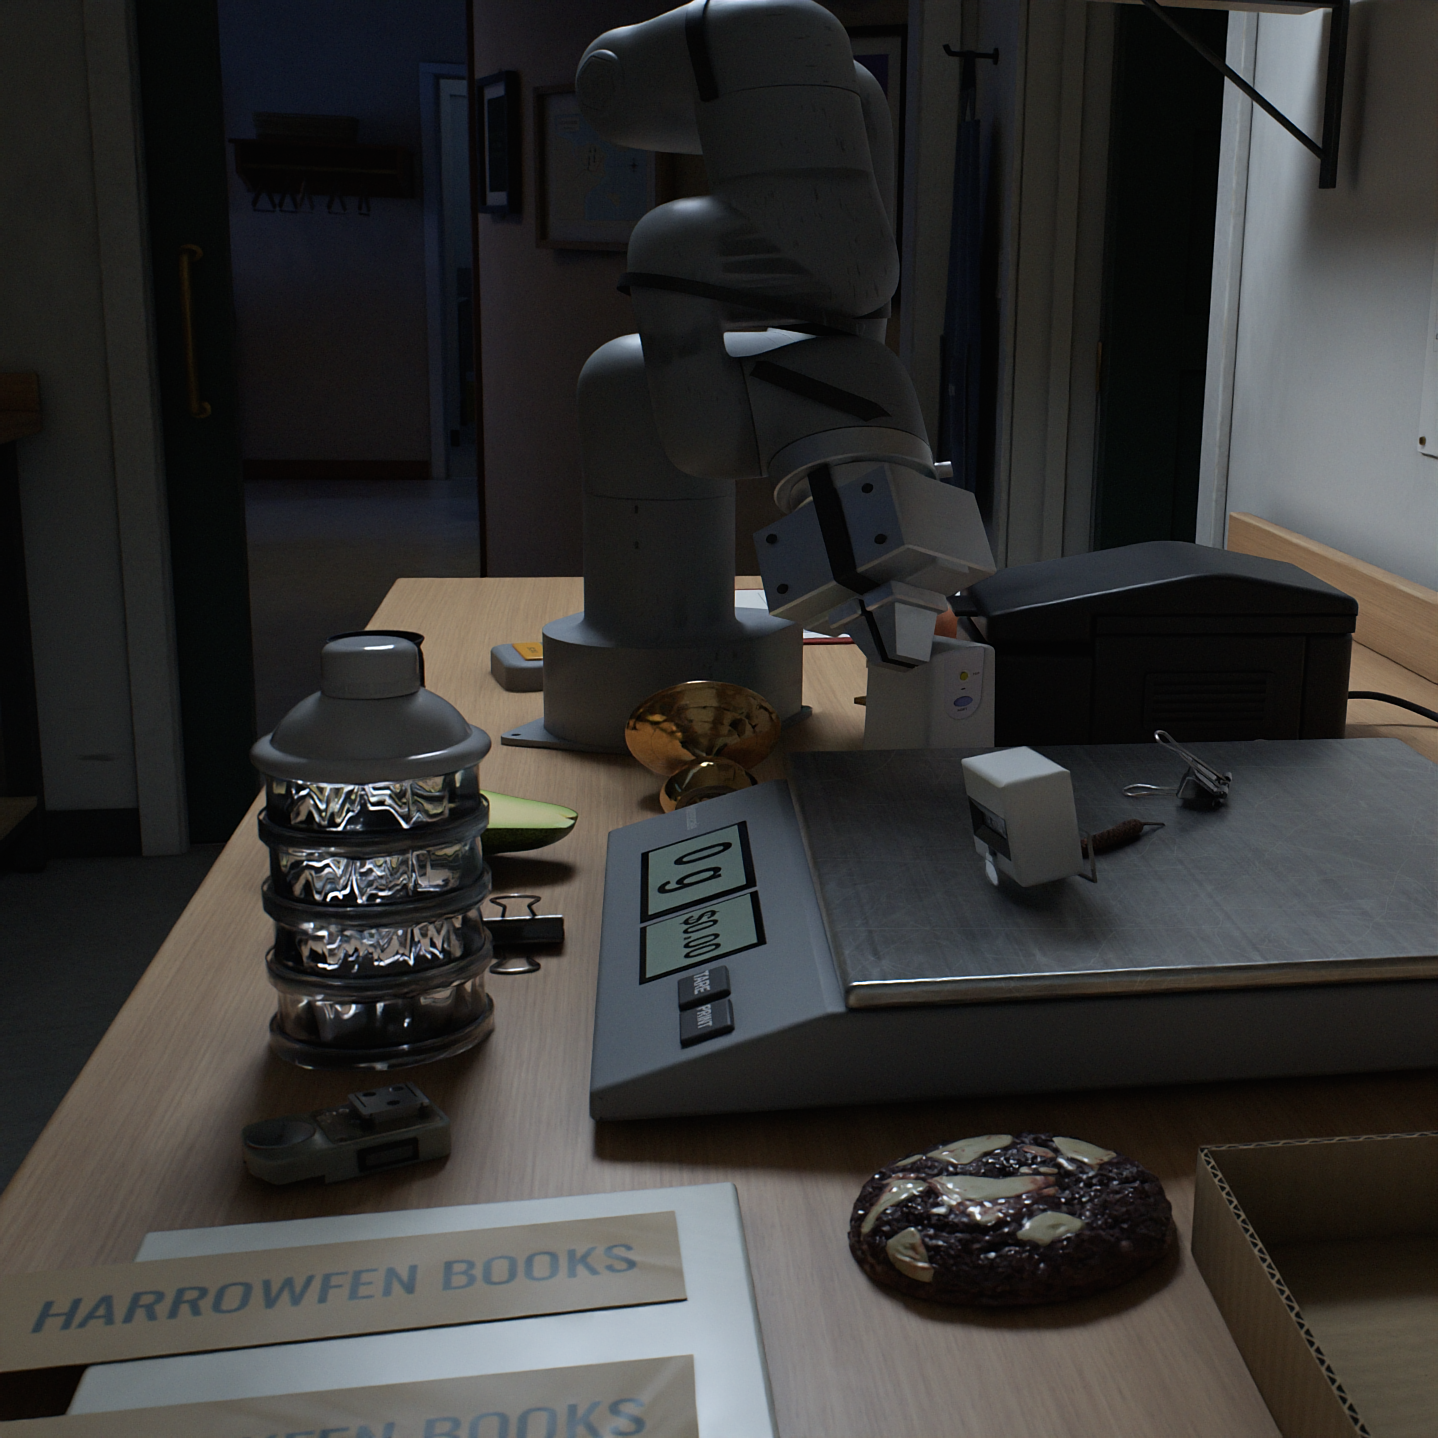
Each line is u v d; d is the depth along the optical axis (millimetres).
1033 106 2789
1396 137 1473
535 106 4411
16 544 2932
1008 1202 542
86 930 2815
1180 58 2777
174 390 3045
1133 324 2855
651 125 1009
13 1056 2380
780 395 943
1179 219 2833
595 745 1070
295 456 8065
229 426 3076
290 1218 553
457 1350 473
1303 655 1074
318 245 7890
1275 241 1743
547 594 1549
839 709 1192
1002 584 1110
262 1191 569
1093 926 670
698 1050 614
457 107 11328
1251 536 1697
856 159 962
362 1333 478
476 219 5188
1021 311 2856
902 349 3339
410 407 8124
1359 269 1548
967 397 3004
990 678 969
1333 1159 550
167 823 3150
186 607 3127
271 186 7780
